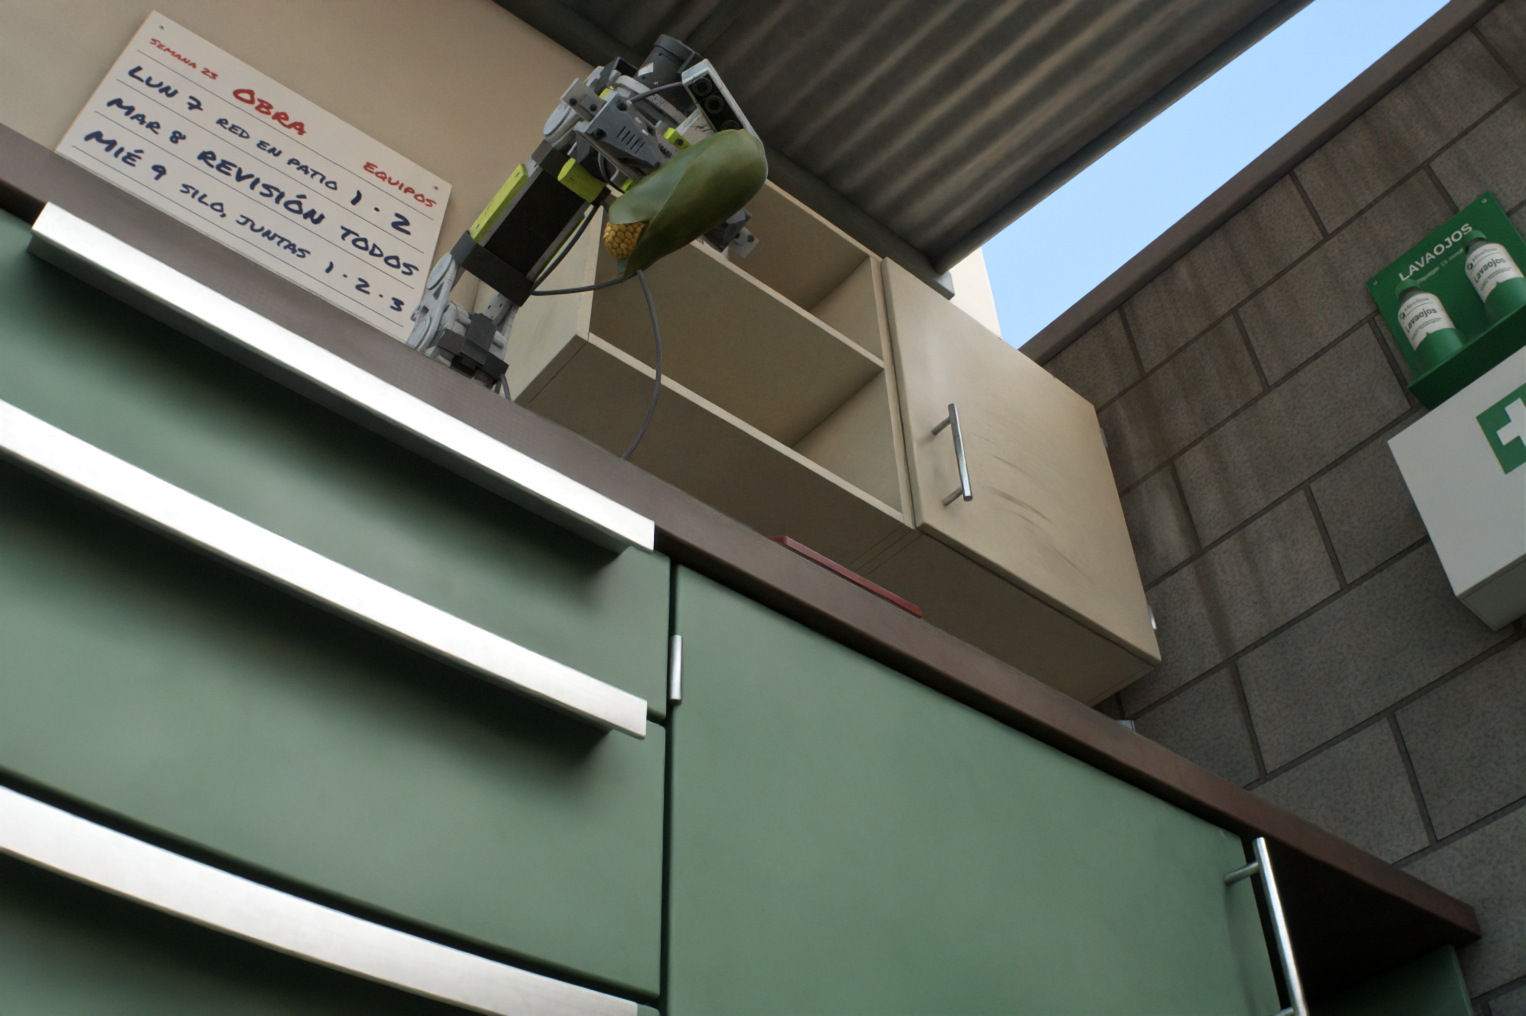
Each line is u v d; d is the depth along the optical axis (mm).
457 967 499
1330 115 2101
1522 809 1381
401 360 704
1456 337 1657
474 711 622
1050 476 1951
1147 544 2068
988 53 2437
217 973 462
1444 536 1498
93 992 424
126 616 520
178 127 1545
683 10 2406
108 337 589
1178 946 923
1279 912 967
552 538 726
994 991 760
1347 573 1734
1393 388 1801
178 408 597
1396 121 2004
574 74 2337
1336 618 1717
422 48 2052
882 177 2698
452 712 613
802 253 1991
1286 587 1810
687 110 1115
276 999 473
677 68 1089
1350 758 1604
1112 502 2058
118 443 563
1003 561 1706
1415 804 1499
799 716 785
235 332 603
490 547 690
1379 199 1969
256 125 1648
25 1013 403
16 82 1418
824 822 747
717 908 656
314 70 1829
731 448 1520
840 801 766
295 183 1641
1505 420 1491
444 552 666
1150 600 2010
